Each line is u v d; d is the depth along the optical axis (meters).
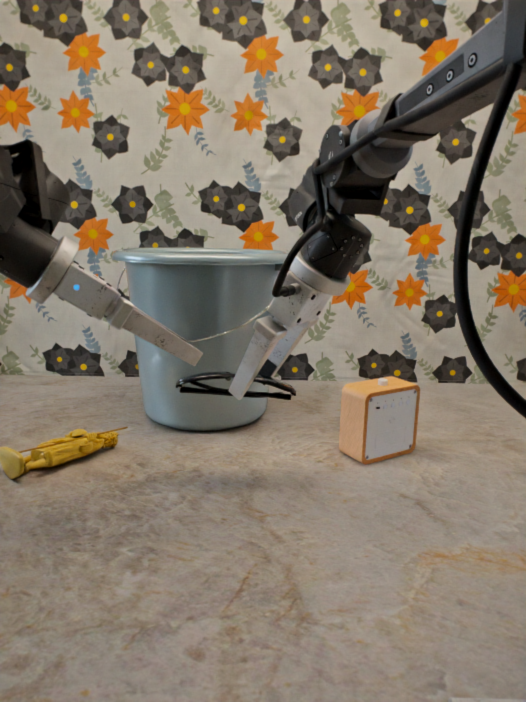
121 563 0.489
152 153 1.012
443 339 1.083
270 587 0.460
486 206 1.025
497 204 1.024
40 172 0.493
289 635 0.405
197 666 0.375
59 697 0.349
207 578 0.470
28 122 1.003
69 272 0.493
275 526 0.555
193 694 0.352
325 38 0.964
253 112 0.993
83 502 0.597
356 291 1.064
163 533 0.539
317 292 0.551
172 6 0.956
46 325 1.088
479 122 0.992
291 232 1.040
